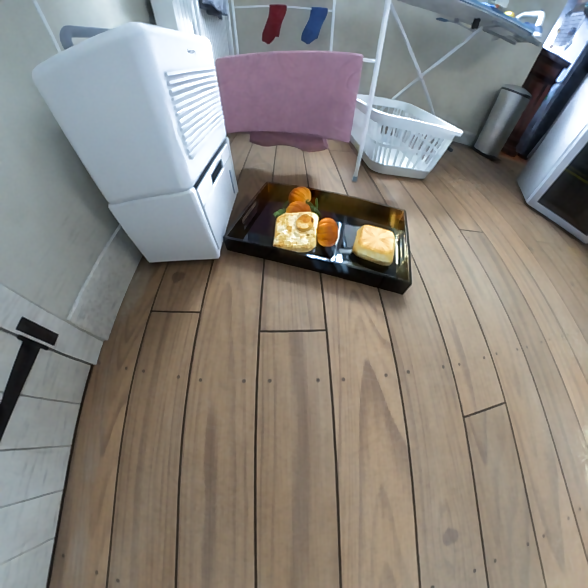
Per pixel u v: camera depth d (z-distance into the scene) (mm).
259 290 455
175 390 331
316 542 195
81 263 319
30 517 120
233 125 629
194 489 237
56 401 230
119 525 180
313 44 862
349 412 317
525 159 1509
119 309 423
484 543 155
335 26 761
